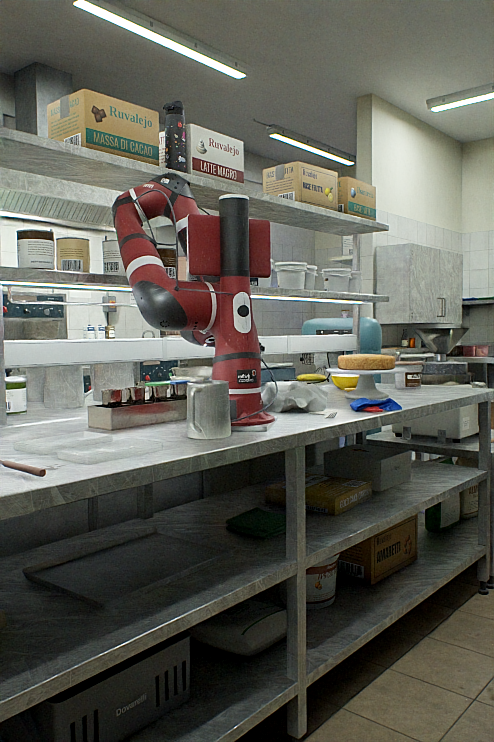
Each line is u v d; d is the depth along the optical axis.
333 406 2.198
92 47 4.493
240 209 1.701
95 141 1.872
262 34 4.325
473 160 6.824
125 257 1.790
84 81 5.095
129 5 3.924
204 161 2.212
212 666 1.805
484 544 2.790
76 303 2.070
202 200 2.397
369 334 3.530
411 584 2.372
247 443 1.491
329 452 2.588
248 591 1.547
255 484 2.564
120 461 1.289
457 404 2.428
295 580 1.707
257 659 1.840
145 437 1.585
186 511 2.186
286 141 6.463
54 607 1.428
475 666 2.211
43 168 1.911
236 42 4.440
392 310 5.435
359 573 2.395
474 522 3.263
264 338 2.700
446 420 3.065
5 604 1.447
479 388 2.815
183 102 5.582
